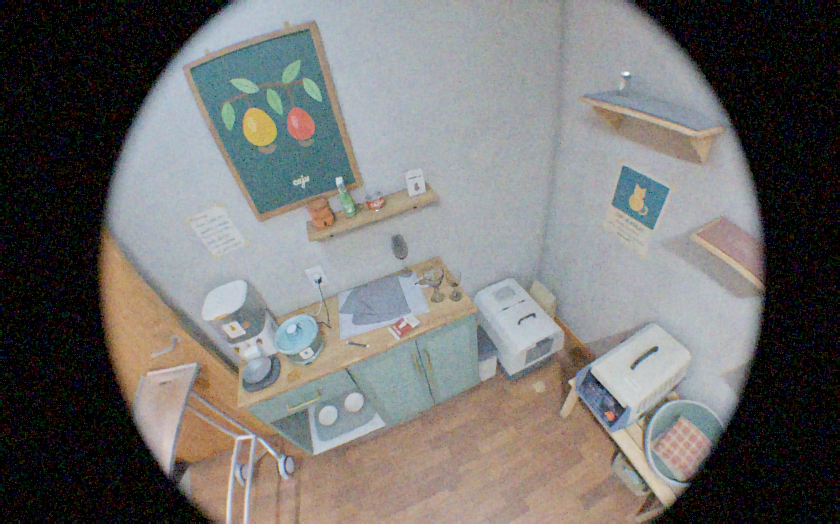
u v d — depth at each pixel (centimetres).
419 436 168.0
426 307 135.7
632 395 104.0
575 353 192.5
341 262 141.7
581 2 99.5
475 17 100.2
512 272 199.6
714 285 95.3
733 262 69.8
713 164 81.6
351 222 116.6
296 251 129.1
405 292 144.8
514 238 180.2
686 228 99.8
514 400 175.9
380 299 143.5
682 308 112.0
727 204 81.6
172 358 115.8
